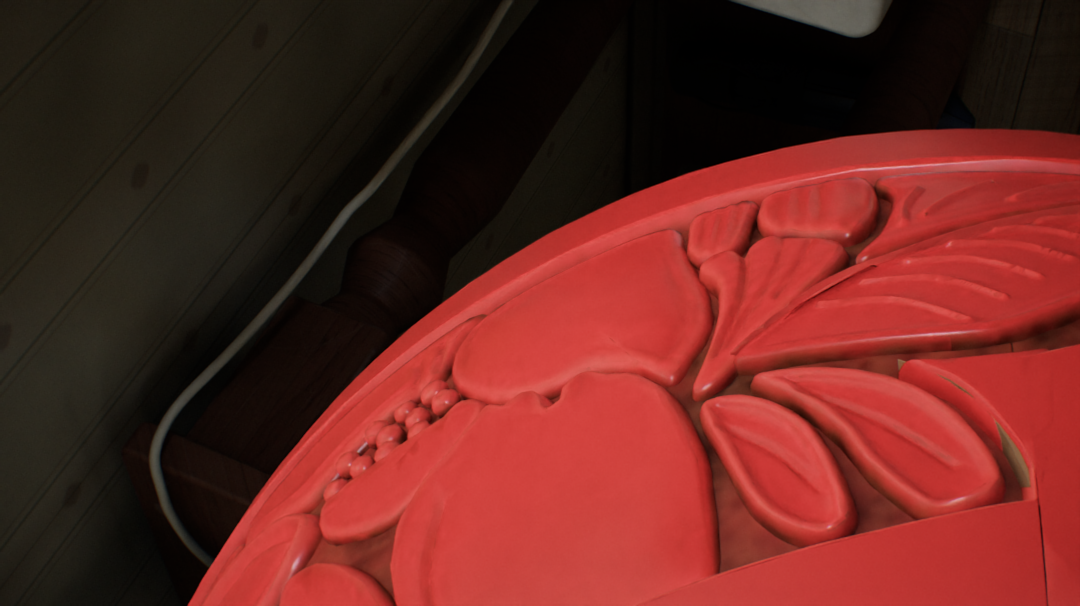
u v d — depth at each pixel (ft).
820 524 0.238
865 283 0.276
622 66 4.796
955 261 0.278
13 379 2.497
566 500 0.259
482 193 3.256
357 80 3.248
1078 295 0.265
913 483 0.240
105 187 2.561
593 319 0.292
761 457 0.250
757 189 0.326
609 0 3.610
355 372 2.911
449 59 3.629
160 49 2.577
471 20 3.671
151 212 2.708
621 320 0.288
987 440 0.246
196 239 2.872
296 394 2.882
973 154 0.322
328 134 3.209
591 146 4.772
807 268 0.283
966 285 0.271
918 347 0.261
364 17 3.187
